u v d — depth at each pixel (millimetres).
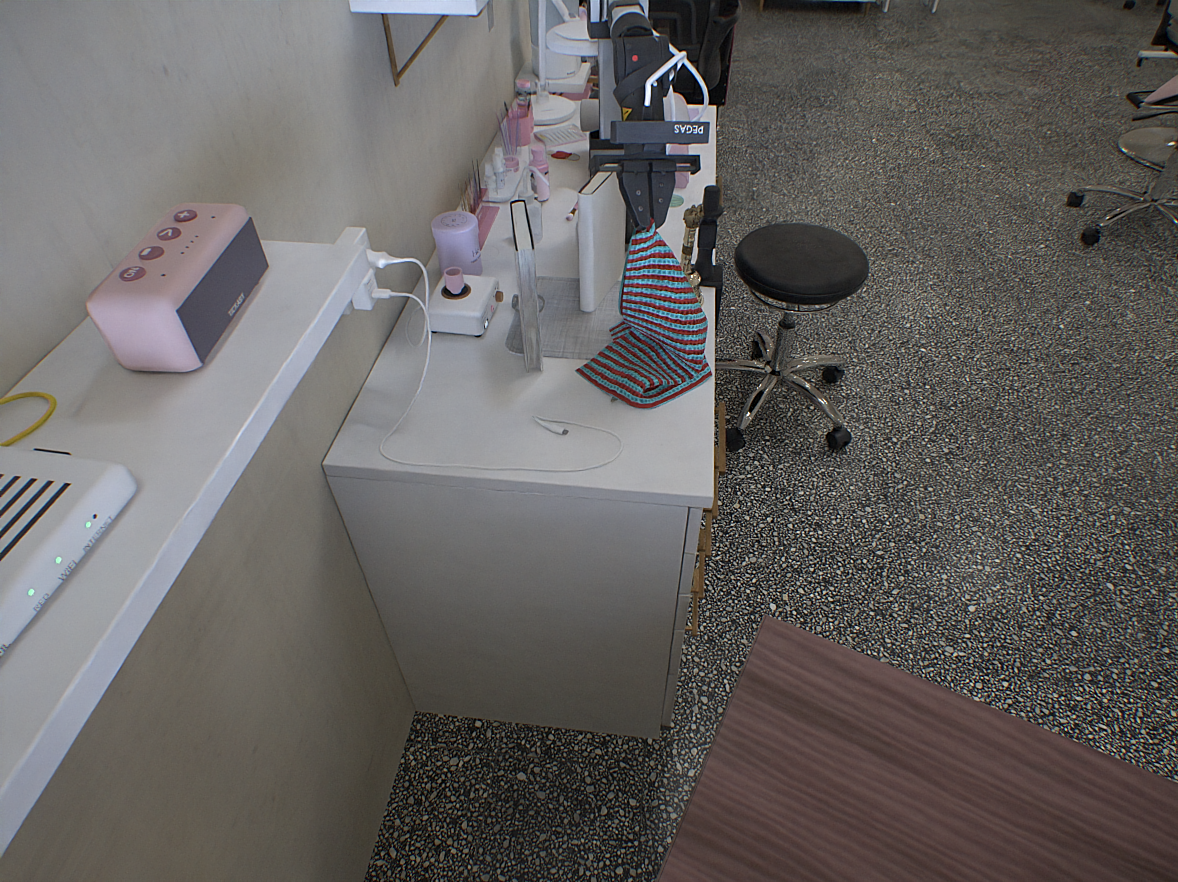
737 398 2279
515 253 1035
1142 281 2723
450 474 1020
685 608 1179
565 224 1517
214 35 735
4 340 529
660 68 920
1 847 335
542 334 1242
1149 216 3070
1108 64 4388
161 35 661
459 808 1430
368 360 1177
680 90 2717
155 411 516
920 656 1651
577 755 1501
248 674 893
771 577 1805
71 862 633
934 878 793
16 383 542
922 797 852
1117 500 1970
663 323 1102
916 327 2532
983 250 2890
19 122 527
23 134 531
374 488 1060
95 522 423
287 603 976
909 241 2944
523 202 1125
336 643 1141
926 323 2548
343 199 1045
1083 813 838
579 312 1287
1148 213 2914
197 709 796
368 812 1339
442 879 1343
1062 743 895
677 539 1057
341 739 1190
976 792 856
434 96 1387
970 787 860
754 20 5085
